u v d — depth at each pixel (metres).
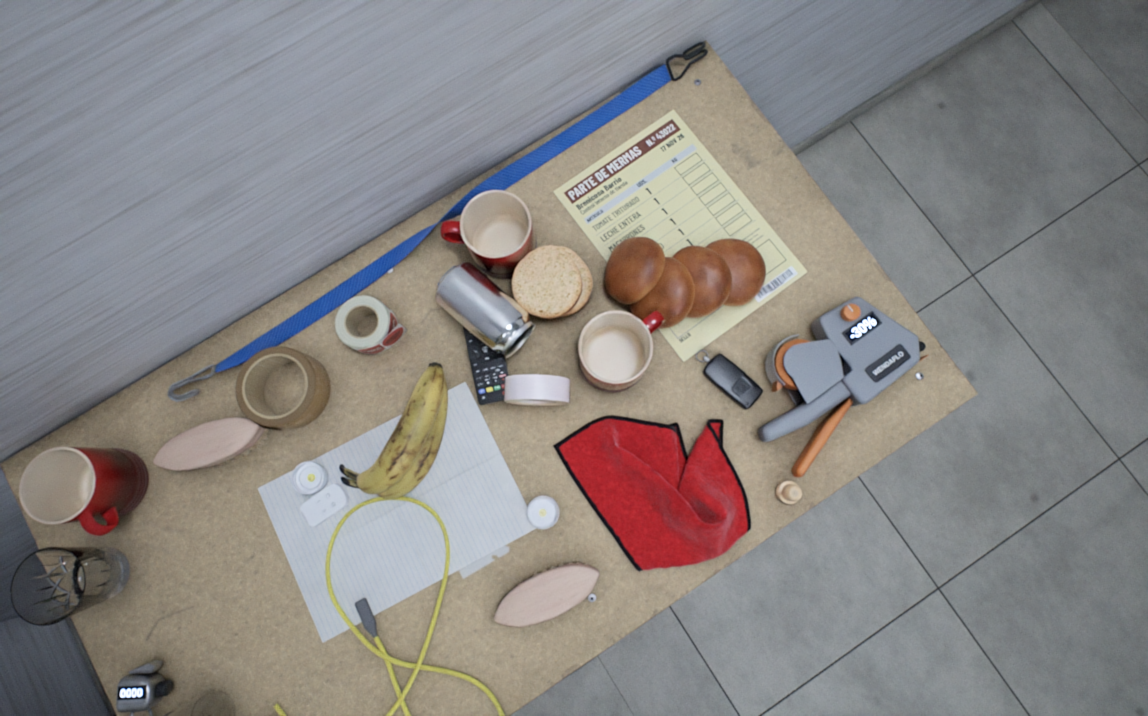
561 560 0.772
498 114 0.768
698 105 0.876
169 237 0.626
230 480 0.795
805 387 0.760
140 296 0.680
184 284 0.706
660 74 0.873
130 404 0.814
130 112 0.482
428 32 0.586
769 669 1.545
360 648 0.757
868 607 1.567
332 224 0.770
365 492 0.746
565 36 0.710
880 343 0.768
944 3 1.381
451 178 0.836
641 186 0.855
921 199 1.753
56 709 1.374
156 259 0.644
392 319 0.801
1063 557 1.580
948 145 1.780
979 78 1.815
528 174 0.862
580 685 1.545
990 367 1.667
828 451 0.790
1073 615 1.556
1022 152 1.773
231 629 0.763
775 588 1.578
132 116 0.486
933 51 1.682
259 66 0.512
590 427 0.797
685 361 0.813
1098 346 1.673
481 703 0.744
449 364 0.817
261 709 0.747
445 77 0.654
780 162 0.859
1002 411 1.647
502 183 0.856
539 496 0.776
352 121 0.632
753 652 1.552
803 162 1.778
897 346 0.766
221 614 0.767
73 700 1.422
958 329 1.687
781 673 1.543
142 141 0.511
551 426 0.801
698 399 0.804
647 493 0.774
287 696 0.749
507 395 0.746
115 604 0.771
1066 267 1.712
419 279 0.838
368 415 0.807
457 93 0.688
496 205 0.797
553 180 0.860
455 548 0.776
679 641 1.559
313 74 0.551
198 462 0.760
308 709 0.746
